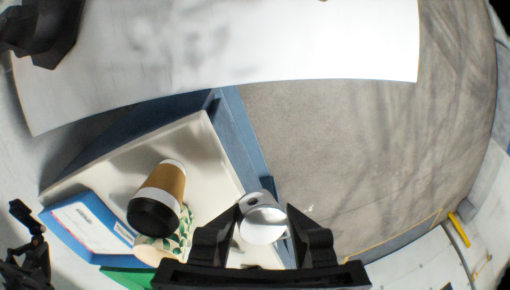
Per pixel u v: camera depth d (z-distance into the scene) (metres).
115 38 0.227
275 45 0.252
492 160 1.309
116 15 0.207
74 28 0.194
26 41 0.124
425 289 1.670
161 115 0.409
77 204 0.325
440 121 1.223
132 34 0.229
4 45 0.075
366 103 1.165
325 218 1.814
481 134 1.296
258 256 0.433
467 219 1.836
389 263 2.497
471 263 1.269
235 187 0.305
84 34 0.212
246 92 1.130
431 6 0.673
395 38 0.230
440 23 0.731
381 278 2.359
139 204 0.181
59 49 0.207
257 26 0.237
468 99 1.056
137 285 0.599
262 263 0.457
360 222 1.922
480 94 0.986
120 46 0.236
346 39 0.242
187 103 0.401
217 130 0.307
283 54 0.259
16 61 0.186
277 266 0.473
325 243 0.125
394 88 1.093
